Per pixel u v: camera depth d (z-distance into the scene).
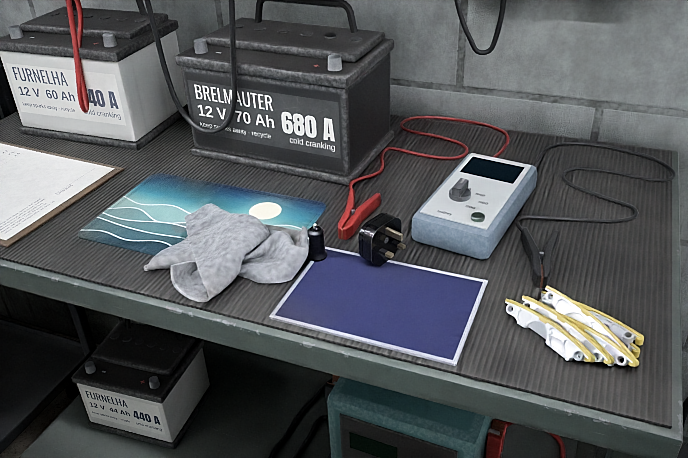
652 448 0.602
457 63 1.108
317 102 0.922
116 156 1.080
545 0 1.005
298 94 0.929
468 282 0.770
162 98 1.139
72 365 1.701
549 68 1.056
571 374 0.650
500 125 1.137
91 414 1.395
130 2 1.289
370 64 0.943
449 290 0.760
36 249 0.865
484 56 1.085
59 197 0.966
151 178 1.010
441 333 0.701
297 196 0.952
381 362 0.679
